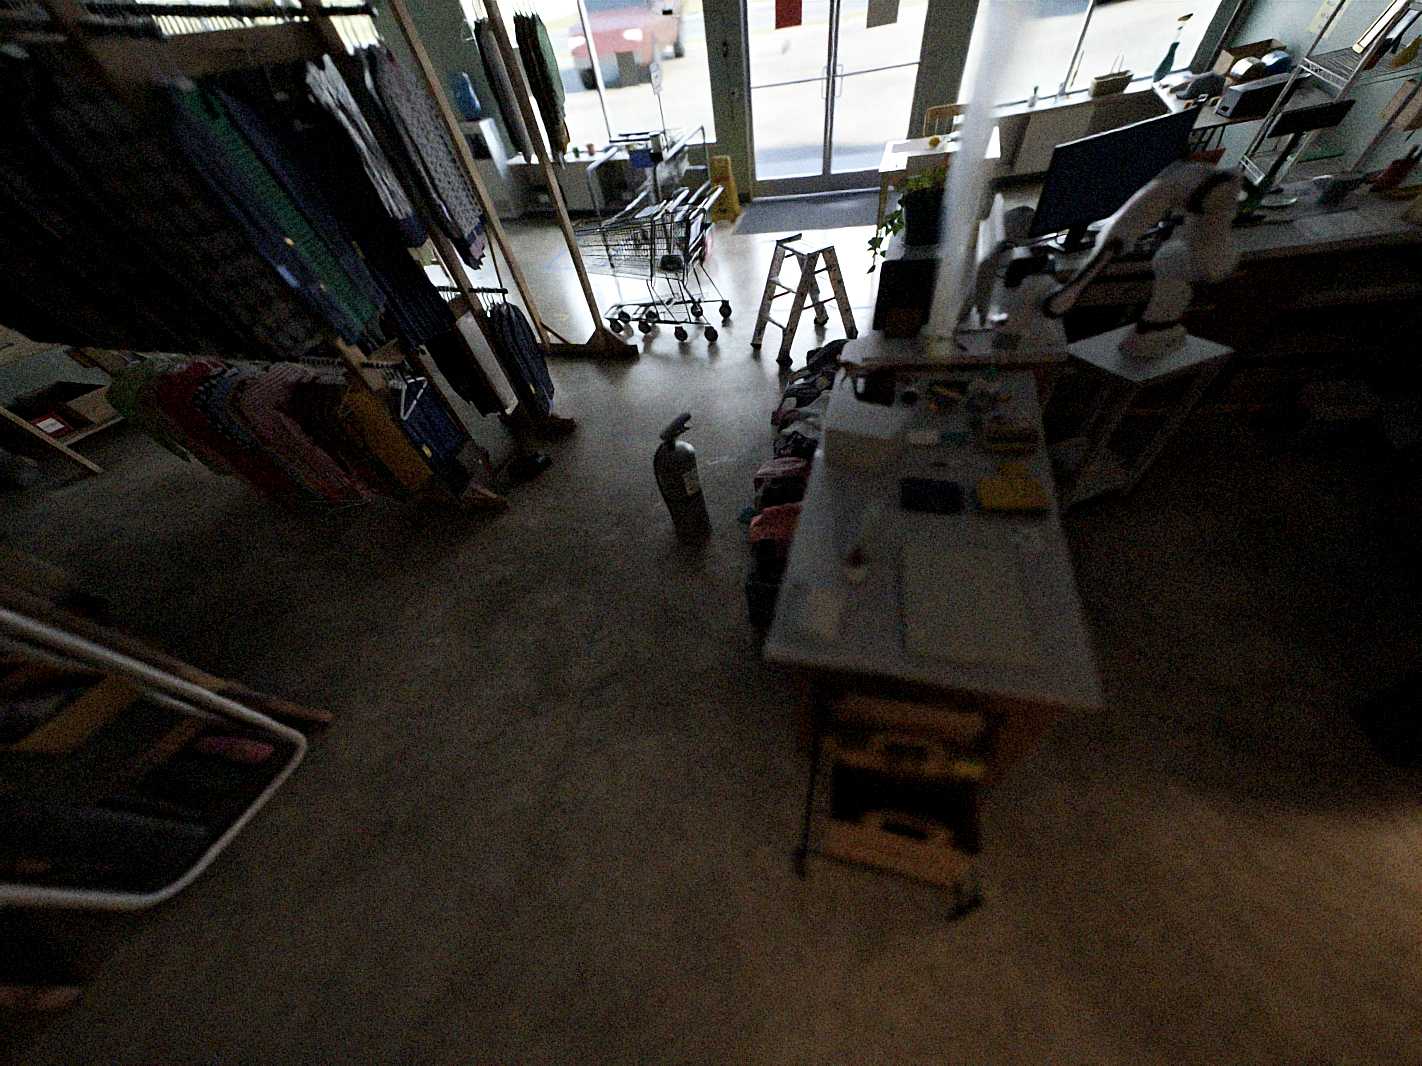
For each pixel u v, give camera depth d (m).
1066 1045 1.549
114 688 1.804
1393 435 2.694
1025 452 1.918
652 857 1.920
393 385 2.712
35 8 1.911
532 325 5.329
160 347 2.627
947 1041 1.565
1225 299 2.754
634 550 3.002
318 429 2.817
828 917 1.756
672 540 3.026
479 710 2.402
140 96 1.991
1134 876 1.769
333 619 2.881
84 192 2.070
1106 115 6.101
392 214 2.941
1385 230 2.519
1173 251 2.100
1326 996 1.594
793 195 7.189
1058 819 1.882
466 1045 1.674
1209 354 2.257
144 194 2.096
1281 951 1.650
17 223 2.221
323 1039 1.736
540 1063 1.627
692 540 3.002
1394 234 2.497
